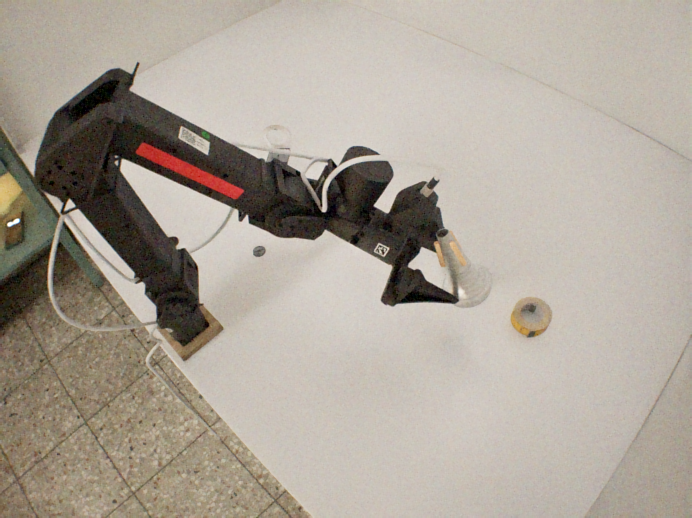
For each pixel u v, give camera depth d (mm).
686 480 340
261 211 560
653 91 910
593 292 762
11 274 1781
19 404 1467
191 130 488
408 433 651
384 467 625
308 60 1217
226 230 888
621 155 951
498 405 664
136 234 542
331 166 569
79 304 1700
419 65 1175
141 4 1138
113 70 445
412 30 1285
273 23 1358
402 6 1275
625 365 682
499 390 677
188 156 473
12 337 1627
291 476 624
